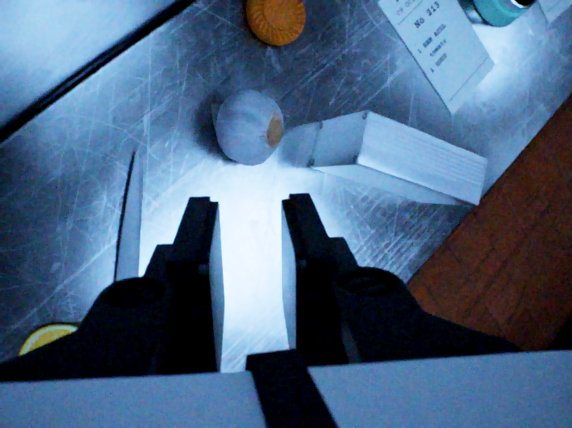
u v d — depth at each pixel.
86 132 0.293
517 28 0.451
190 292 0.081
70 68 0.258
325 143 0.347
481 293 1.715
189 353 0.077
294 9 0.334
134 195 0.303
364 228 0.388
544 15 0.466
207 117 0.326
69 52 0.226
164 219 0.318
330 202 0.373
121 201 0.306
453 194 0.338
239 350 0.348
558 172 1.863
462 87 0.422
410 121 0.401
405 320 0.066
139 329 0.064
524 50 0.457
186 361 0.077
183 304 0.081
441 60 0.410
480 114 0.436
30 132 0.279
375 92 0.384
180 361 0.076
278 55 0.346
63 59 0.229
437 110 0.413
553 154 1.845
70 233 0.293
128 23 0.260
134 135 0.306
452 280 1.649
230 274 0.341
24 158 0.279
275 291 0.357
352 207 0.382
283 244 0.113
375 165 0.307
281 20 0.330
